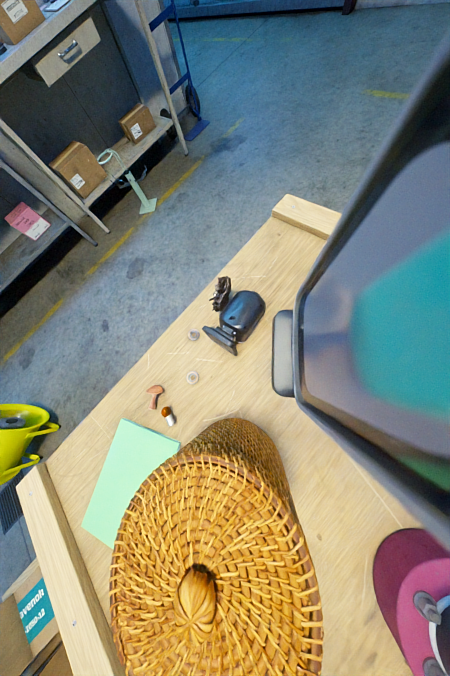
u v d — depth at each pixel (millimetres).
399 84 1469
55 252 1915
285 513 130
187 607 111
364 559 248
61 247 1916
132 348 1326
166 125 1664
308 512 276
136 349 1315
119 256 1657
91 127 1641
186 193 1695
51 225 1617
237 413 341
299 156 1495
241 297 344
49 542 335
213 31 2608
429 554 209
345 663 226
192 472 152
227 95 2024
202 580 119
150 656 123
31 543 1085
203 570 130
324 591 248
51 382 1411
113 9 1363
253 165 1593
